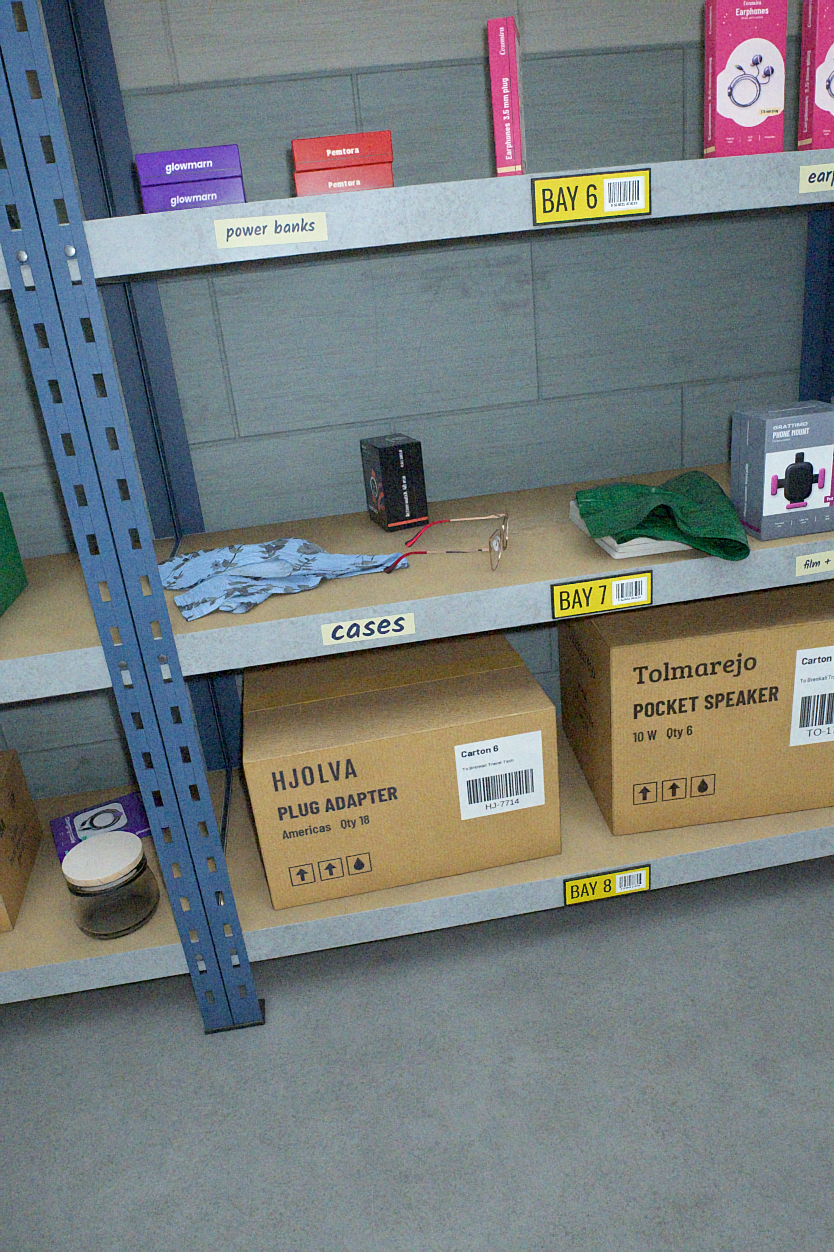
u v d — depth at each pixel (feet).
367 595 3.151
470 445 4.263
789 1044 3.289
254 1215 2.886
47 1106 3.366
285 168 3.702
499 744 3.473
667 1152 2.945
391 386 4.106
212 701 4.438
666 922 3.965
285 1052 3.508
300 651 3.060
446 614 3.086
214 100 3.570
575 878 3.595
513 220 2.634
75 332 2.571
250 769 3.320
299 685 3.879
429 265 3.930
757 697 3.586
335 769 3.384
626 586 3.130
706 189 2.677
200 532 4.189
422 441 4.223
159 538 4.166
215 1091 3.365
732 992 3.552
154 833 3.240
